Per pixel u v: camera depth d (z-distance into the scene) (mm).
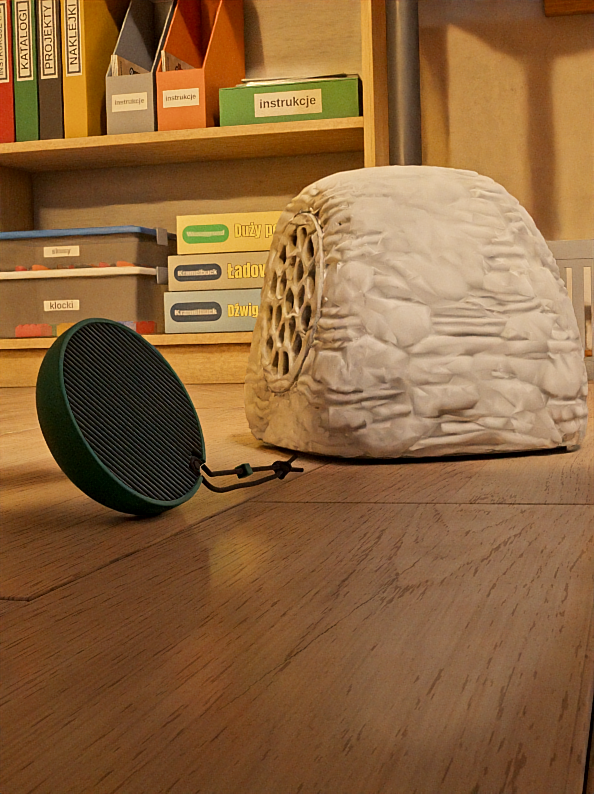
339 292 839
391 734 278
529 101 2386
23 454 987
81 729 288
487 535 541
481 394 837
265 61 2486
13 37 2321
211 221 2257
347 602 416
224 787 248
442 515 603
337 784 248
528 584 436
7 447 1056
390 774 253
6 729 289
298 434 882
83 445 586
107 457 596
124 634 379
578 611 392
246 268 2241
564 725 281
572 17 2356
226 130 2211
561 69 2367
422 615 394
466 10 2406
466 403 834
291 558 499
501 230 874
